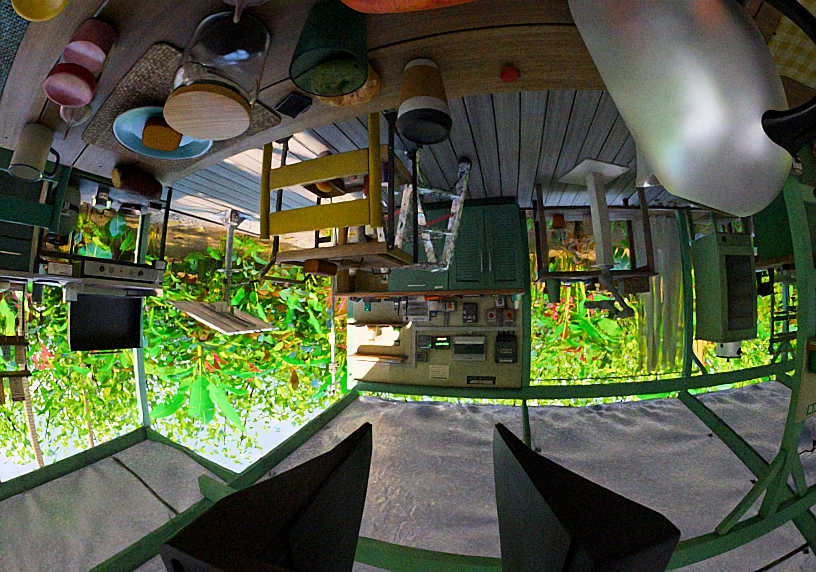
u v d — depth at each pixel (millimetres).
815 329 504
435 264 2168
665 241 2518
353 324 3426
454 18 259
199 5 196
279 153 1938
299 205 3043
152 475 1710
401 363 3421
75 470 1475
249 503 54
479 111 1500
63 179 547
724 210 131
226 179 2258
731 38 66
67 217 1411
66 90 158
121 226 2917
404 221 1946
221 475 1921
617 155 1748
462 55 320
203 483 1558
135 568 868
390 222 1321
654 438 1913
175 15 197
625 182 2154
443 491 1833
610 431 2226
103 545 880
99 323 1991
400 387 3435
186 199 2572
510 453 84
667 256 2463
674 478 1354
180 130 260
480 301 3189
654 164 166
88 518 1010
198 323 6445
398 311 3354
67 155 378
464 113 1530
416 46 308
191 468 1916
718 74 84
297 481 66
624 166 1877
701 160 120
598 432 2274
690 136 119
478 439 2491
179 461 1948
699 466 1367
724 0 57
